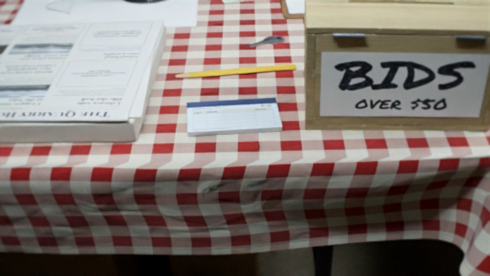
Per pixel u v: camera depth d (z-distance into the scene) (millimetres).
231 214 861
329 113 832
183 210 851
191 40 1055
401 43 761
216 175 811
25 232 875
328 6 796
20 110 836
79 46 970
